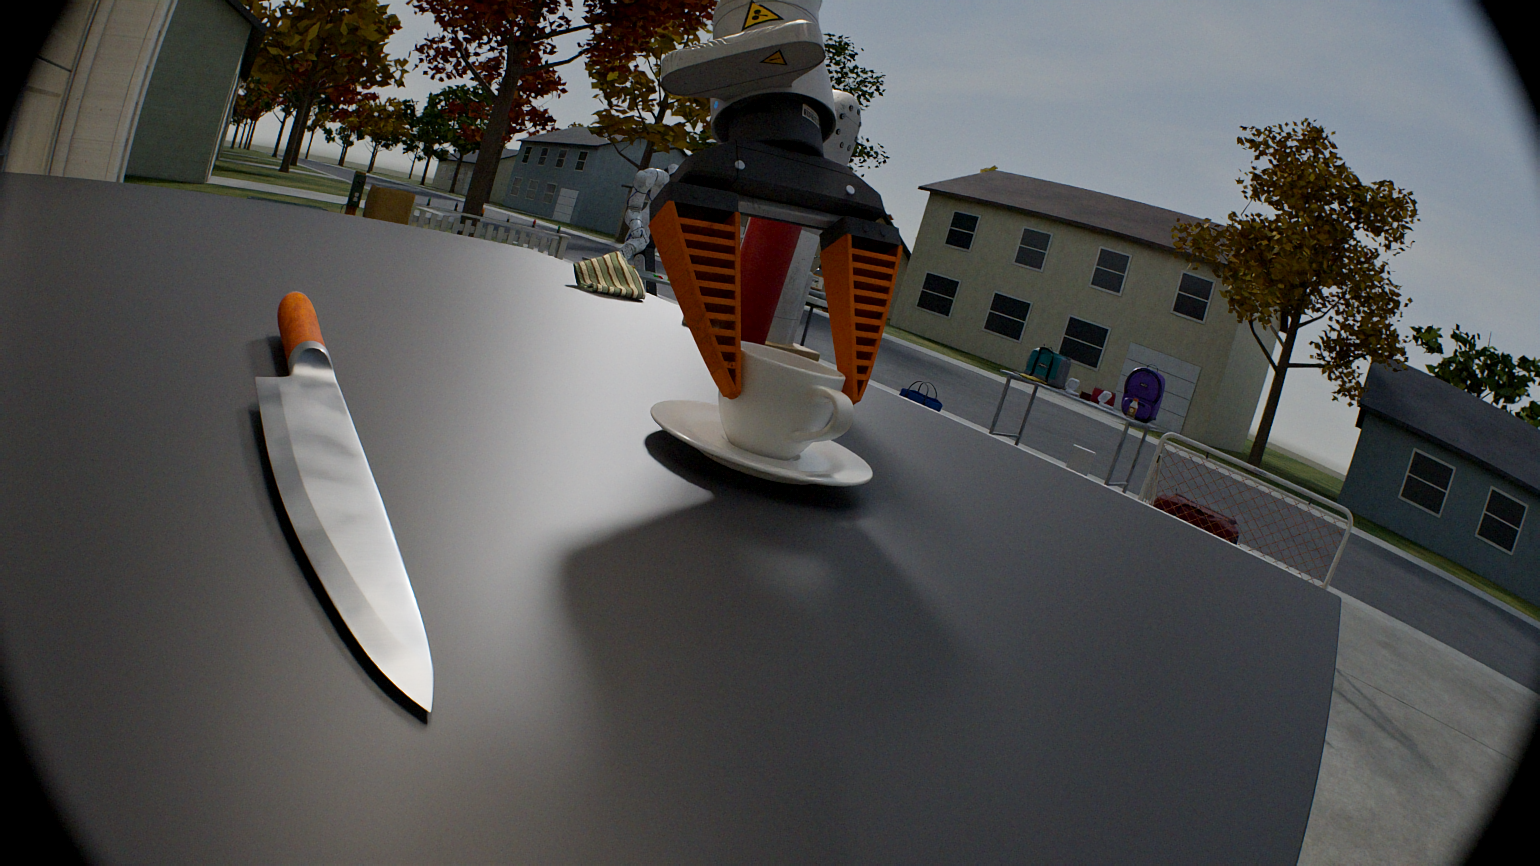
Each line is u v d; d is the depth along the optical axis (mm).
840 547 321
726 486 357
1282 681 288
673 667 190
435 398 347
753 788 149
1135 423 4483
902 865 134
